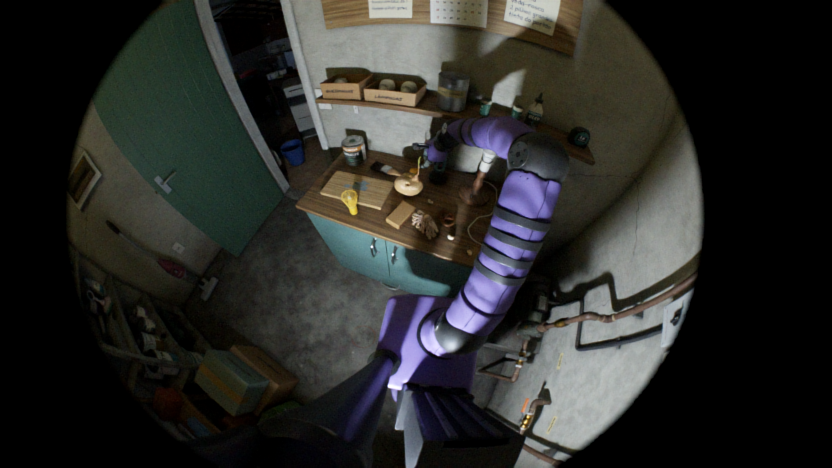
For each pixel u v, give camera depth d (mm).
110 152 570
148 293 992
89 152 393
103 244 616
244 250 1728
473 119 421
